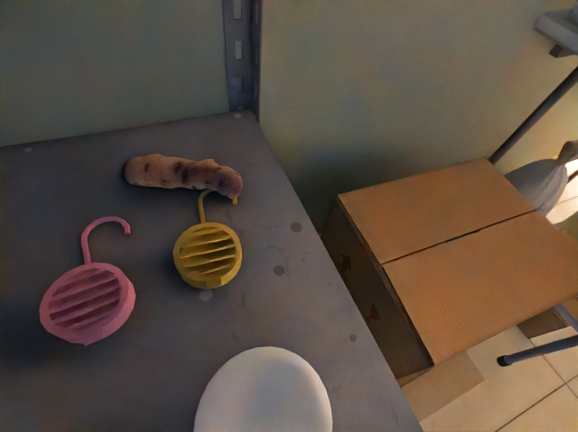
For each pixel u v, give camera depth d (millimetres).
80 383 256
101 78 374
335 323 312
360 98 586
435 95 675
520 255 505
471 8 528
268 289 323
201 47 393
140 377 263
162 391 260
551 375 914
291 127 570
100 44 348
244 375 197
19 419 240
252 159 426
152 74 395
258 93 438
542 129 1082
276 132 565
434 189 569
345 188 832
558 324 870
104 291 278
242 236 355
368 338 307
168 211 361
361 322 316
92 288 297
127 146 410
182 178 357
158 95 419
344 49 485
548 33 562
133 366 267
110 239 331
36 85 354
